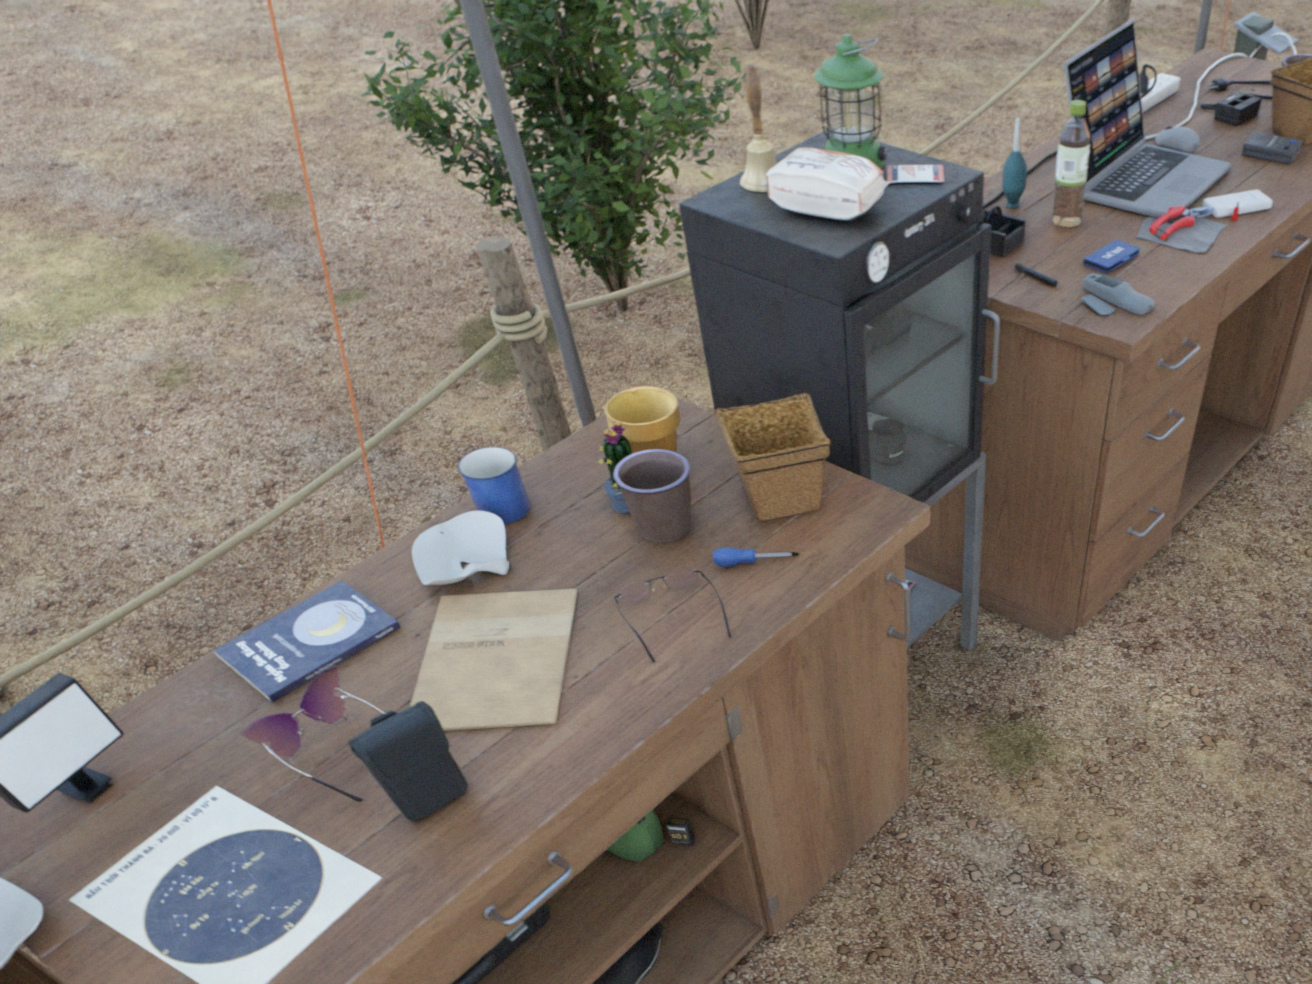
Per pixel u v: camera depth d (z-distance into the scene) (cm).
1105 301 208.6
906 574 258.9
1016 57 517.1
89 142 458.2
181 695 146.0
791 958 213.6
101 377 345.0
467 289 379.5
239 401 336.3
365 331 362.0
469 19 141.7
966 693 258.0
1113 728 251.0
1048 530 245.4
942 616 274.7
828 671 176.3
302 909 124.8
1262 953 213.9
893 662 193.4
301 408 333.8
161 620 274.7
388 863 128.8
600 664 149.6
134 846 130.5
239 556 287.7
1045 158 247.5
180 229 408.4
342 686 146.9
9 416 331.5
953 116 473.2
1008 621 273.5
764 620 154.8
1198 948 214.7
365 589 159.2
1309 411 331.3
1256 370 299.4
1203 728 250.9
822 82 169.3
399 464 315.6
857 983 210.1
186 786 136.2
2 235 405.7
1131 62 237.0
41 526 298.3
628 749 139.7
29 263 392.1
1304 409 331.9
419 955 130.3
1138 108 243.9
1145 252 220.8
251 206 420.3
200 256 395.1
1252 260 234.1
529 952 169.2
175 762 138.9
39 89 495.0
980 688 259.1
